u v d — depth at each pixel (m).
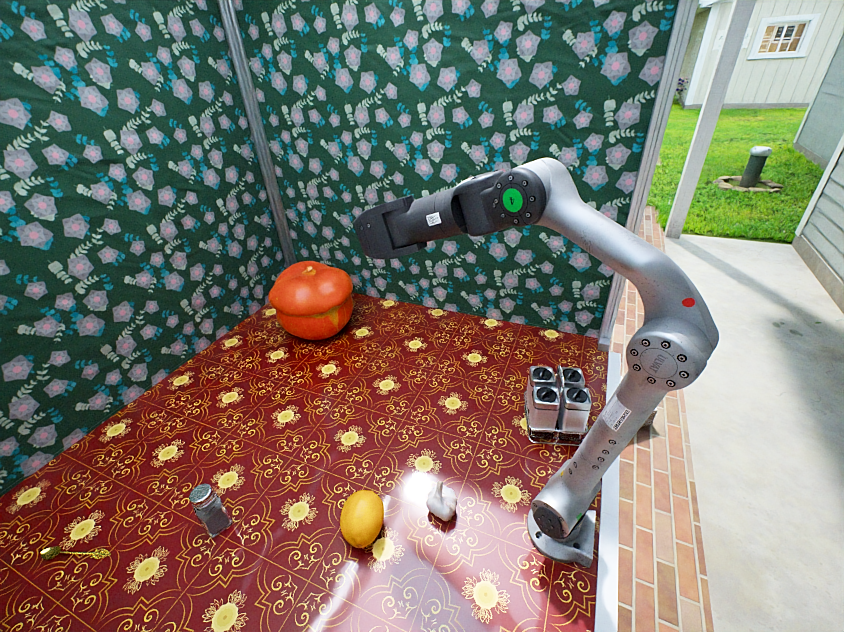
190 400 1.019
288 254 1.436
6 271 0.759
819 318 2.595
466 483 0.780
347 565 0.665
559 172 0.437
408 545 0.687
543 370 0.850
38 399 0.841
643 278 0.389
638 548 1.474
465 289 1.242
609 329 1.085
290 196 1.331
